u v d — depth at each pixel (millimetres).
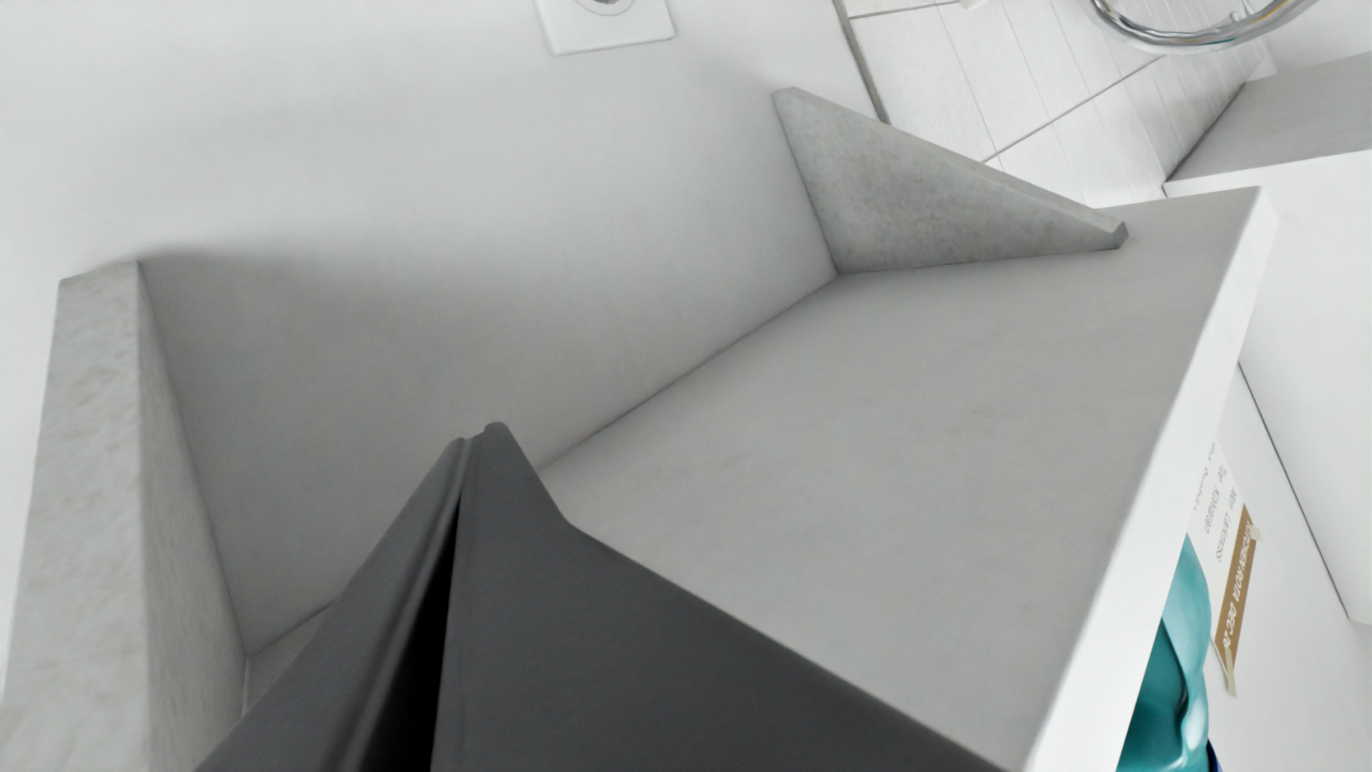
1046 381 171
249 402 195
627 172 307
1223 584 569
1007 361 191
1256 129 909
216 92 214
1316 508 756
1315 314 716
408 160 246
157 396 156
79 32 196
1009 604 105
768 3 416
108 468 123
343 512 201
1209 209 260
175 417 172
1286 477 773
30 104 185
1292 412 753
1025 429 152
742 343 307
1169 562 119
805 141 373
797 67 415
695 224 323
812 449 180
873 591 118
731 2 393
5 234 174
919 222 323
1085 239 261
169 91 206
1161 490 126
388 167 240
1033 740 83
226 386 193
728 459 192
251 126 217
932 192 313
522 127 280
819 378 229
